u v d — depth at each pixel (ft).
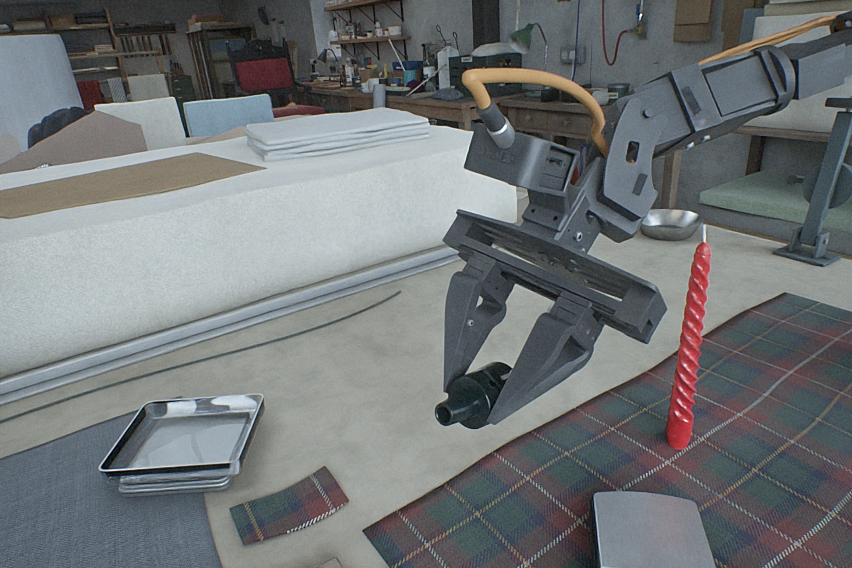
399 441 1.909
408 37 16.287
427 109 12.511
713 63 1.190
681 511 1.442
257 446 1.940
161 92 17.988
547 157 0.921
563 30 11.502
